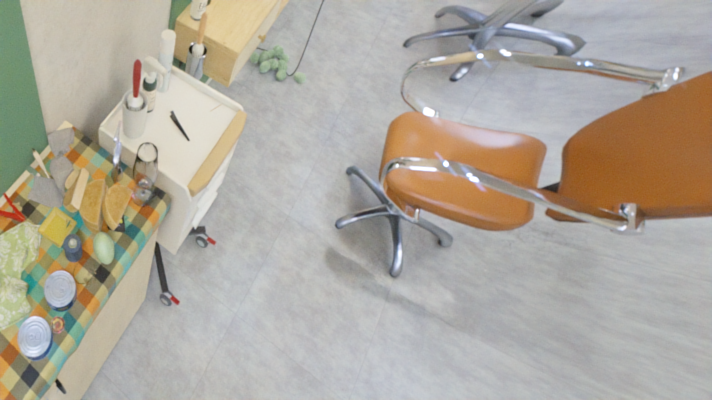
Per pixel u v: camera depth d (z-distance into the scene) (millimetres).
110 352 1767
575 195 1526
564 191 1559
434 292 1886
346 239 2038
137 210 1151
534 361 1766
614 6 2591
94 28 1215
